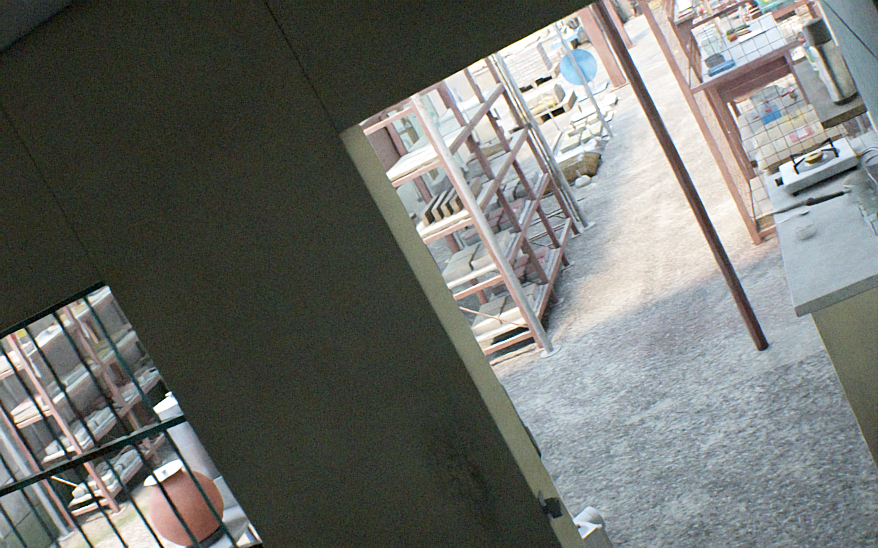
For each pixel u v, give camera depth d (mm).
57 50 2587
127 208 2668
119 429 9709
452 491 2653
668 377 5515
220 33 2451
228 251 2623
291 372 2678
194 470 5197
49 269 2795
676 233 7571
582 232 8847
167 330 2747
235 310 2669
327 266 2558
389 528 2741
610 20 4949
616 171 10172
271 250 2588
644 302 6677
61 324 2927
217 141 2539
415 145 7735
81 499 8485
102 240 2719
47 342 8383
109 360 8935
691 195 5080
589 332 6708
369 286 2542
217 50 2466
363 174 2473
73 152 2663
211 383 2758
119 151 2624
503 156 8004
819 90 3507
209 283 2667
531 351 6942
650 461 4814
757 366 5090
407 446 2649
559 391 6107
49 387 8486
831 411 4355
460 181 6551
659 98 12294
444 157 6538
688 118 10620
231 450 2807
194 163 2575
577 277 7847
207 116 2526
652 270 7135
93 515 8594
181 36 2481
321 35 2383
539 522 2609
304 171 2498
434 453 2633
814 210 4036
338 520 2779
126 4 2496
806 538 3682
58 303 2895
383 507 2726
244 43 2442
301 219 2539
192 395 2788
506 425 2608
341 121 2434
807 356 4903
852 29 1522
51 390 8420
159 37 2498
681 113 10989
